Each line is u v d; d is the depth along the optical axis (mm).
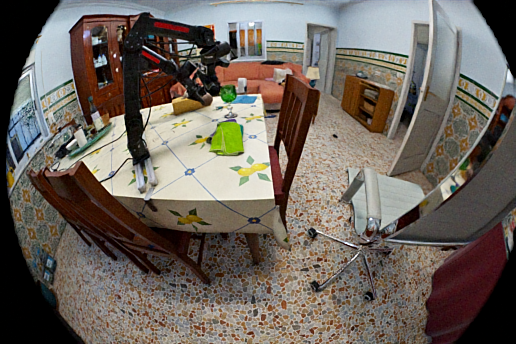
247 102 892
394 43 1498
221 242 958
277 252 911
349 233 983
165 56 2561
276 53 3450
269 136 2096
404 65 1471
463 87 593
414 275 590
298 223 1082
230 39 4860
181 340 390
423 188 1245
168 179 380
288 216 1133
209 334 465
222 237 977
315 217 1117
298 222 1089
